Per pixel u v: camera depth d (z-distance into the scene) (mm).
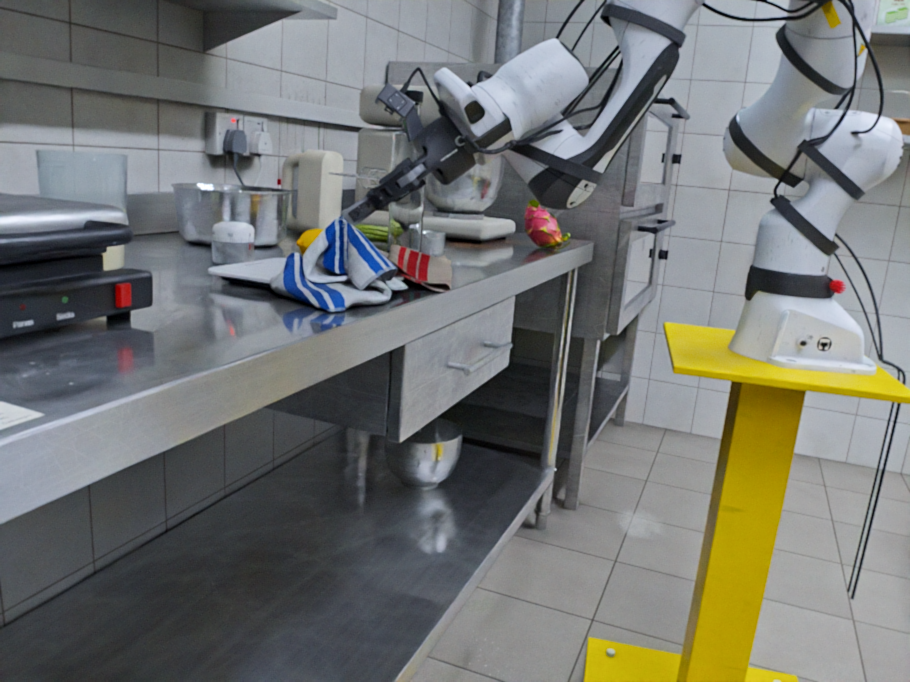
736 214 2808
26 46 1123
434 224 1671
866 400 2762
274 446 1967
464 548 1600
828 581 1953
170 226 1450
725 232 2836
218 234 1094
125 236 644
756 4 2638
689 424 3034
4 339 627
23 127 1143
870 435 2780
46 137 1185
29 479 444
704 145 2802
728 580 1241
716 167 2801
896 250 2626
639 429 3040
